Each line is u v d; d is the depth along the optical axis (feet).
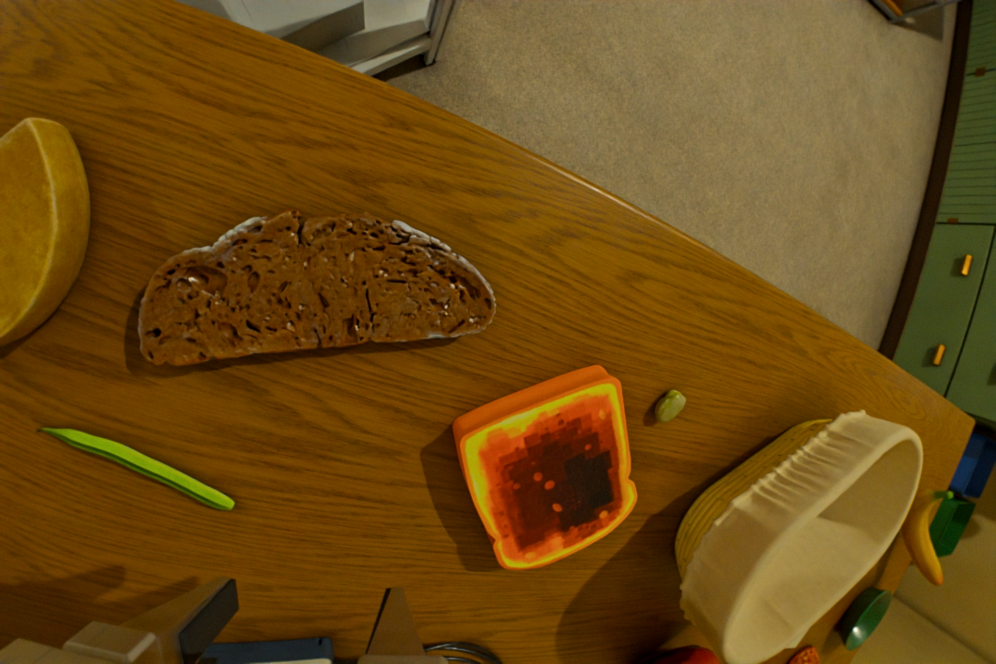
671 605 1.117
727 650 0.770
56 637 0.605
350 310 0.646
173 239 0.580
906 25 4.446
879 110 4.476
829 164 4.300
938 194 4.962
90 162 0.518
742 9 3.561
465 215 0.716
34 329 0.529
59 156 0.450
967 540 4.432
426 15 2.258
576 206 0.776
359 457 0.740
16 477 0.548
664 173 3.613
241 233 0.563
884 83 4.438
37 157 0.423
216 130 0.571
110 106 0.512
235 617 0.720
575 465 0.809
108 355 0.576
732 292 0.939
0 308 0.441
